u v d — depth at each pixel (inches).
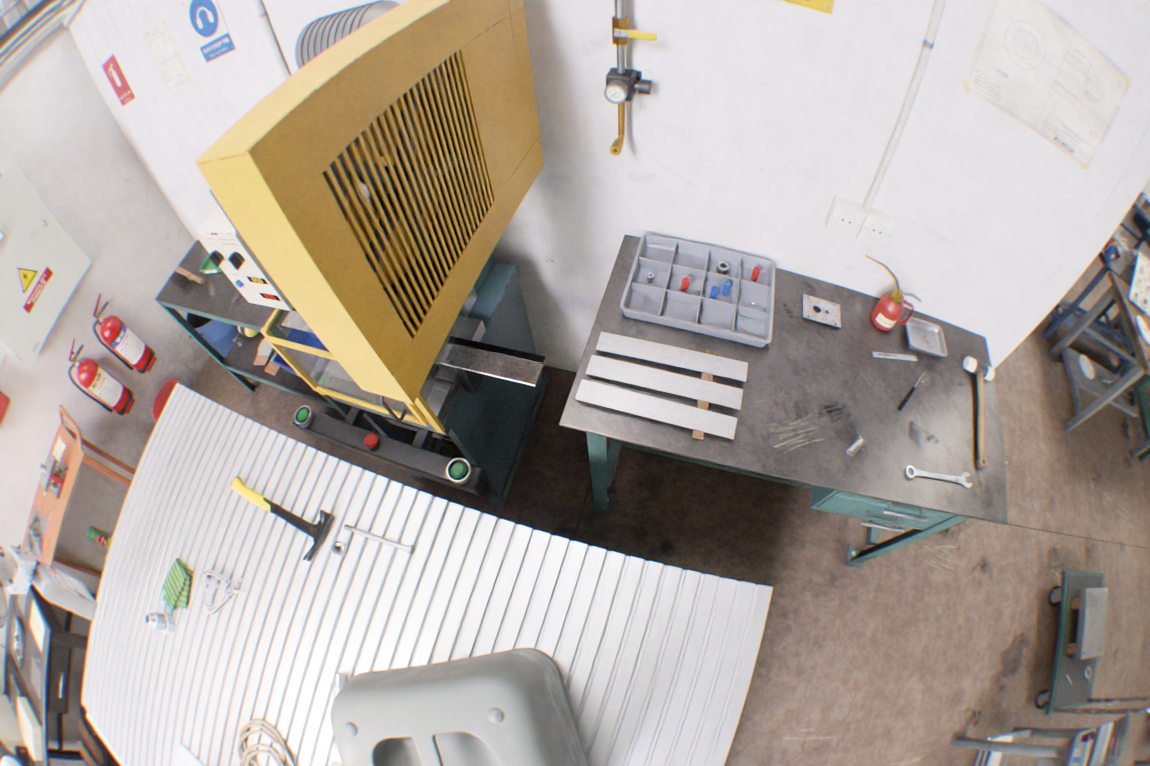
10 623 25.70
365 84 16.58
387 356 25.47
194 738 24.81
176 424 42.15
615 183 44.32
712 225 45.28
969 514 32.60
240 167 12.93
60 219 39.14
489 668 19.71
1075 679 36.05
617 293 46.19
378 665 30.52
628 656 30.63
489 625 32.18
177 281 53.04
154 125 45.09
